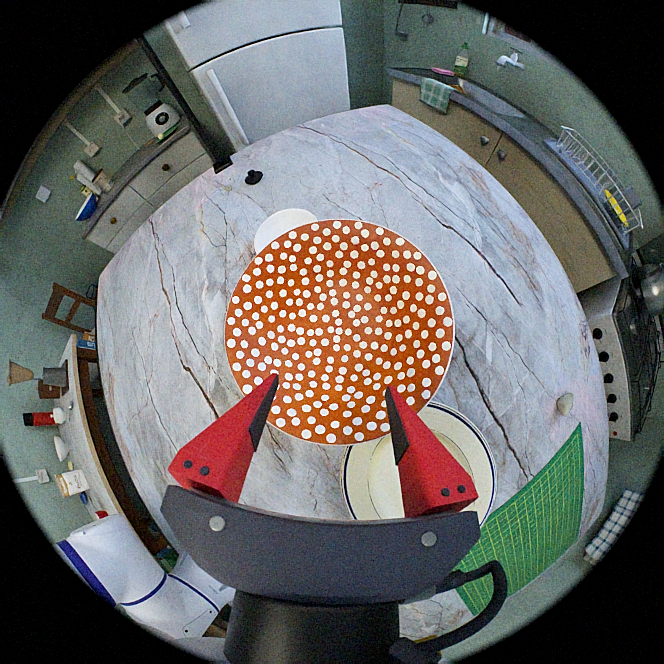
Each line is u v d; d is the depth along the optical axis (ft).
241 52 0.642
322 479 0.919
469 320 0.978
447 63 1.179
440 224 1.092
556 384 0.823
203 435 0.264
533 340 0.902
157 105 1.100
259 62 0.848
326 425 0.717
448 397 0.926
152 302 1.245
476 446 0.782
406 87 1.482
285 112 1.653
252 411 0.347
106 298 1.387
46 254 1.395
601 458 0.551
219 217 1.295
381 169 1.217
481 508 0.696
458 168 1.169
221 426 0.293
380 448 0.881
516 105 1.003
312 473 0.931
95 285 3.035
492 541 0.656
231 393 1.050
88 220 1.524
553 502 0.611
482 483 0.735
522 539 0.588
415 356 0.773
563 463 0.678
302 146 1.362
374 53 1.728
